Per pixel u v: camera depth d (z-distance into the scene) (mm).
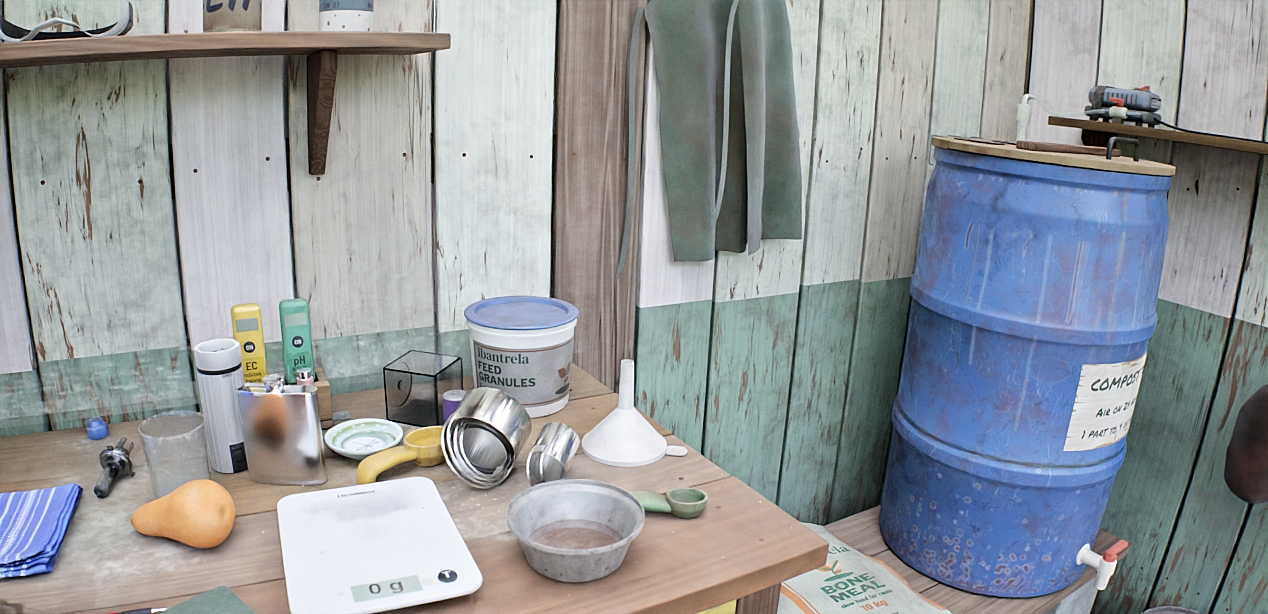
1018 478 1198
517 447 848
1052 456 1180
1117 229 1080
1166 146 1436
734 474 1535
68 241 855
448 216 1114
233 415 812
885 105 1496
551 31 1119
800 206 1345
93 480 772
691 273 1357
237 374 811
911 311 1406
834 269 1532
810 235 1476
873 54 1448
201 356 784
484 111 1101
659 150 1263
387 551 679
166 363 957
